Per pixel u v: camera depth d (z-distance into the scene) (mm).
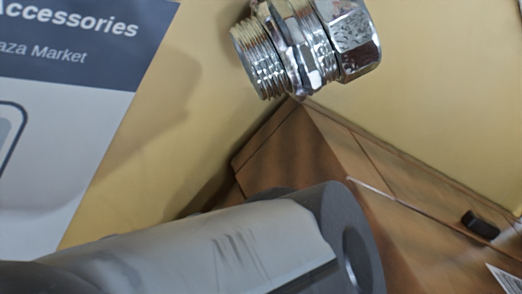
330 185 120
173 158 303
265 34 257
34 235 291
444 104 359
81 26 253
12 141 265
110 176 294
